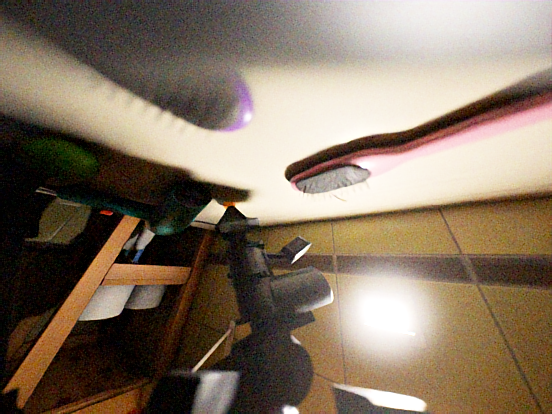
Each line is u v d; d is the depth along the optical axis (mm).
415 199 280
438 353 230
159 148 197
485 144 159
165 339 481
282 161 205
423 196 268
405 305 265
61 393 419
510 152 166
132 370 526
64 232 720
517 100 116
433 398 214
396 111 133
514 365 196
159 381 101
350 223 394
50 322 345
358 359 271
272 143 176
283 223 485
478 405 196
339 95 124
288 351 172
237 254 246
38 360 323
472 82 110
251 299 200
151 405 95
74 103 146
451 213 299
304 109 137
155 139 182
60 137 190
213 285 548
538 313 204
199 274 592
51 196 721
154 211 308
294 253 256
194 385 99
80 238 749
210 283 559
